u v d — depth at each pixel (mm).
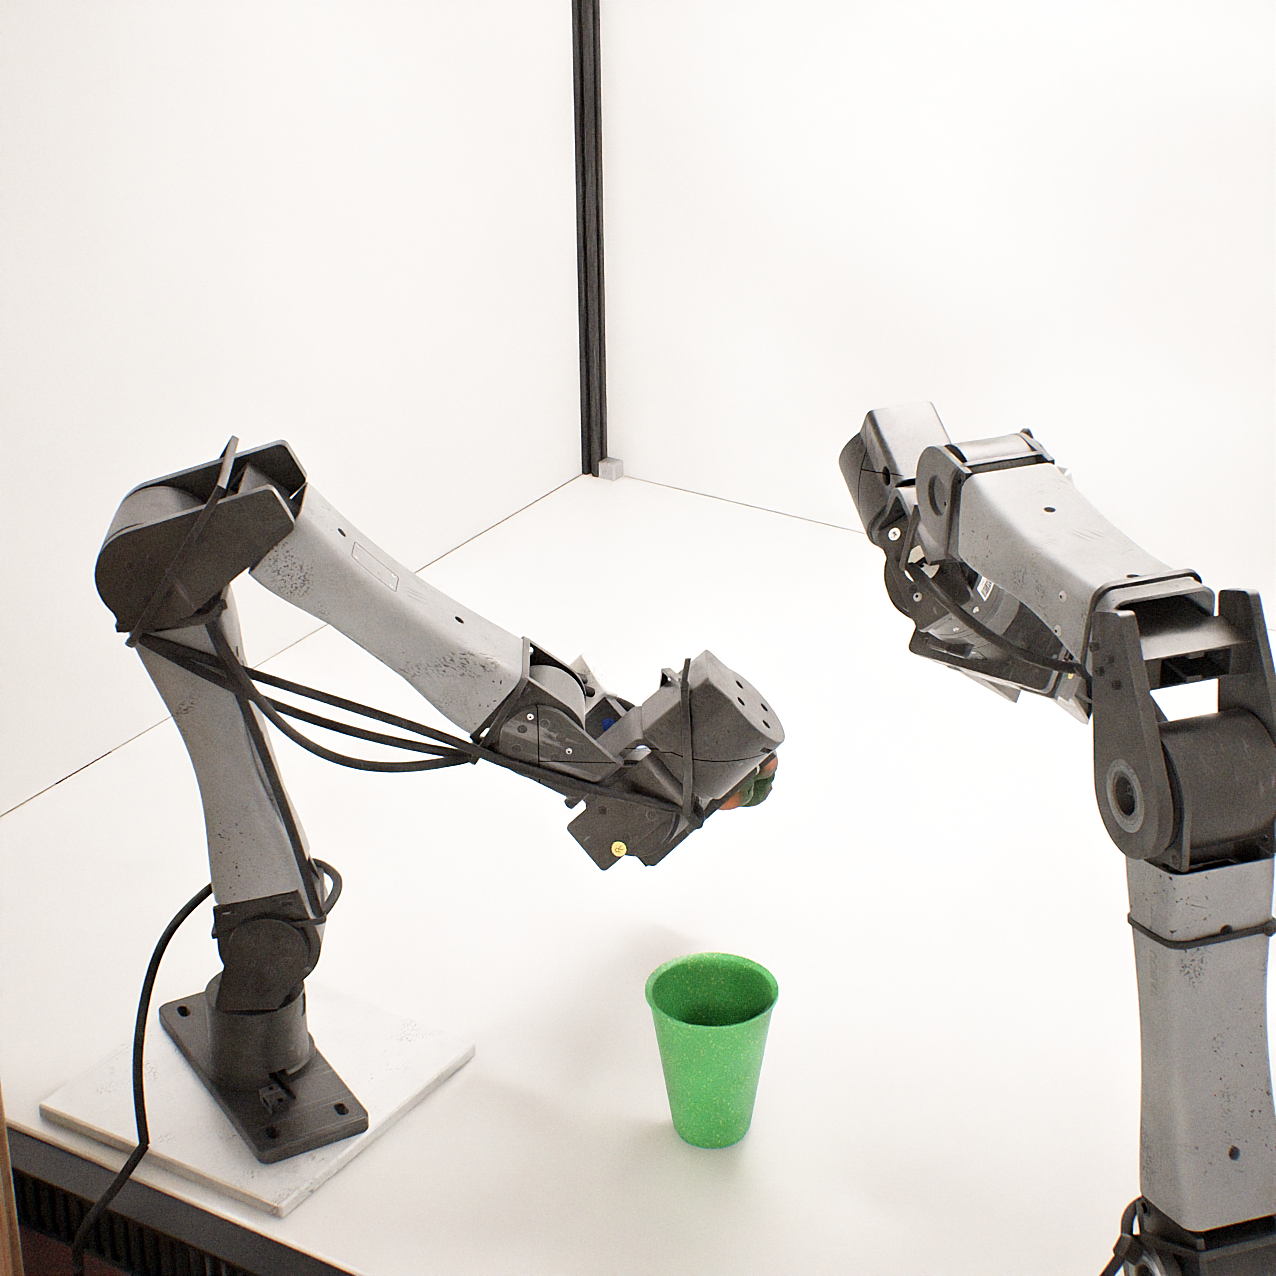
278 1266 1621
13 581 2055
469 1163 1701
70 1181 1698
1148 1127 1396
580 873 2015
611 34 2520
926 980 1881
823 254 2483
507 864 2028
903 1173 1688
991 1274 1602
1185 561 2398
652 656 2342
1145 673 1310
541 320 2589
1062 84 2291
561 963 1905
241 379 2227
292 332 2270
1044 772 2148
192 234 2136
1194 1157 1371
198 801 2121
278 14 2164
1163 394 2348
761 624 2398
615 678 2305
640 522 2605
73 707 2146
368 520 2424
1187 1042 1363
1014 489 1467
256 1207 1666
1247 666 1340
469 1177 1689
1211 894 1335
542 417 2630
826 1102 1755
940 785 2131
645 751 1697
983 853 2036
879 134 2404
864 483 1612
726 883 2000
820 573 2494
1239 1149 1378
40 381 2030
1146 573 1377
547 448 2651
